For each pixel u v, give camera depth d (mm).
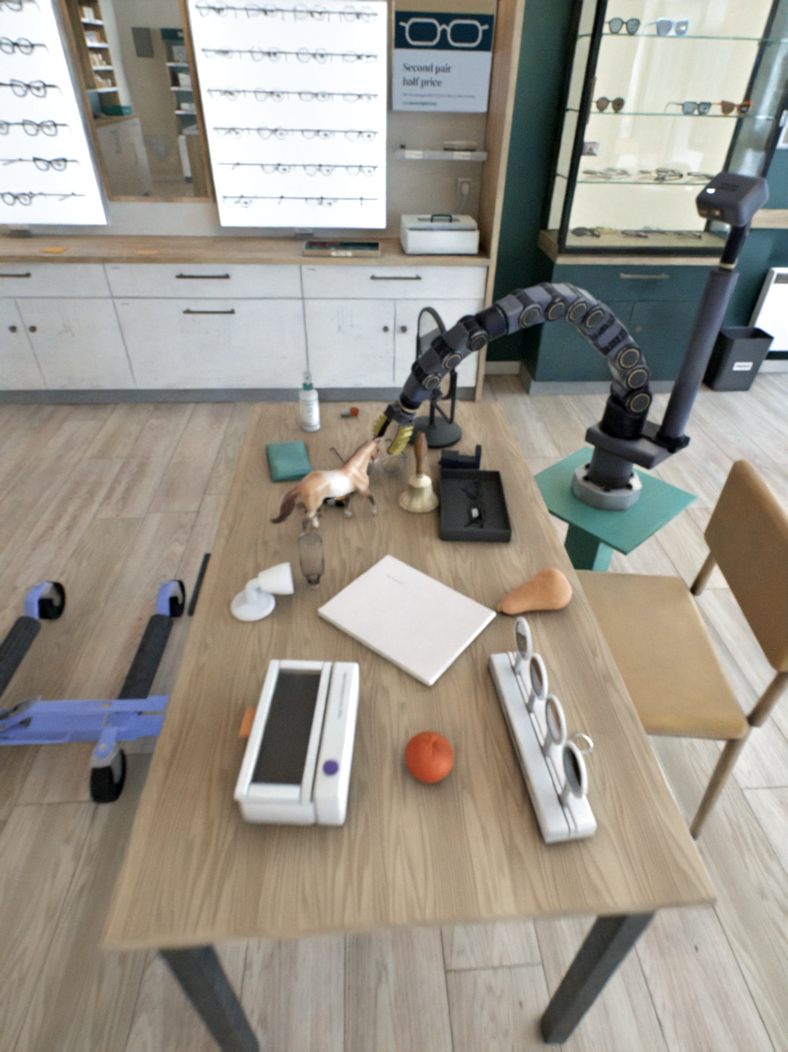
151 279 2751
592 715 827
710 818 1476
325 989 1182
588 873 664
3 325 2825
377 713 820
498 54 2535
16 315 2802
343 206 2925
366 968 1211
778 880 1366
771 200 3116
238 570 1043
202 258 2685
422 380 1116
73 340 2892
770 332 3471
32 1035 1114
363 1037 1125
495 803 724
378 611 960
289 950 1232
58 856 1365
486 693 851
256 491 1235
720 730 1155
